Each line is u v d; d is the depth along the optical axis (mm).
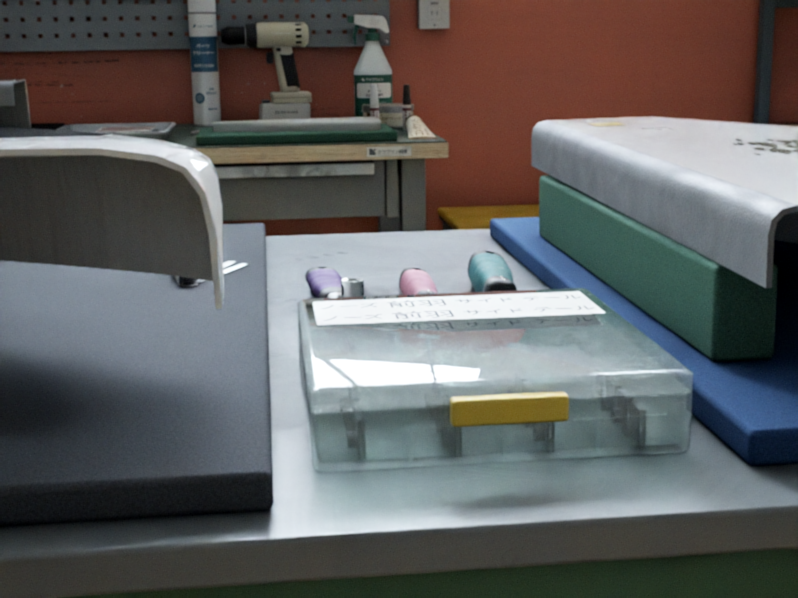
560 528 539
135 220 740
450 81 2969
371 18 2801
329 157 2345
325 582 563
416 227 2448
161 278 983
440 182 3023
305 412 697
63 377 704
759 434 596
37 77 2849
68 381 696
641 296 844
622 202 897
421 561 534
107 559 516
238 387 680
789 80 3074
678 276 765
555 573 577
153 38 2828
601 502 559
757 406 633
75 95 2869
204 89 2791
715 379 683
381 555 531
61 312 868
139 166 723
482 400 590
